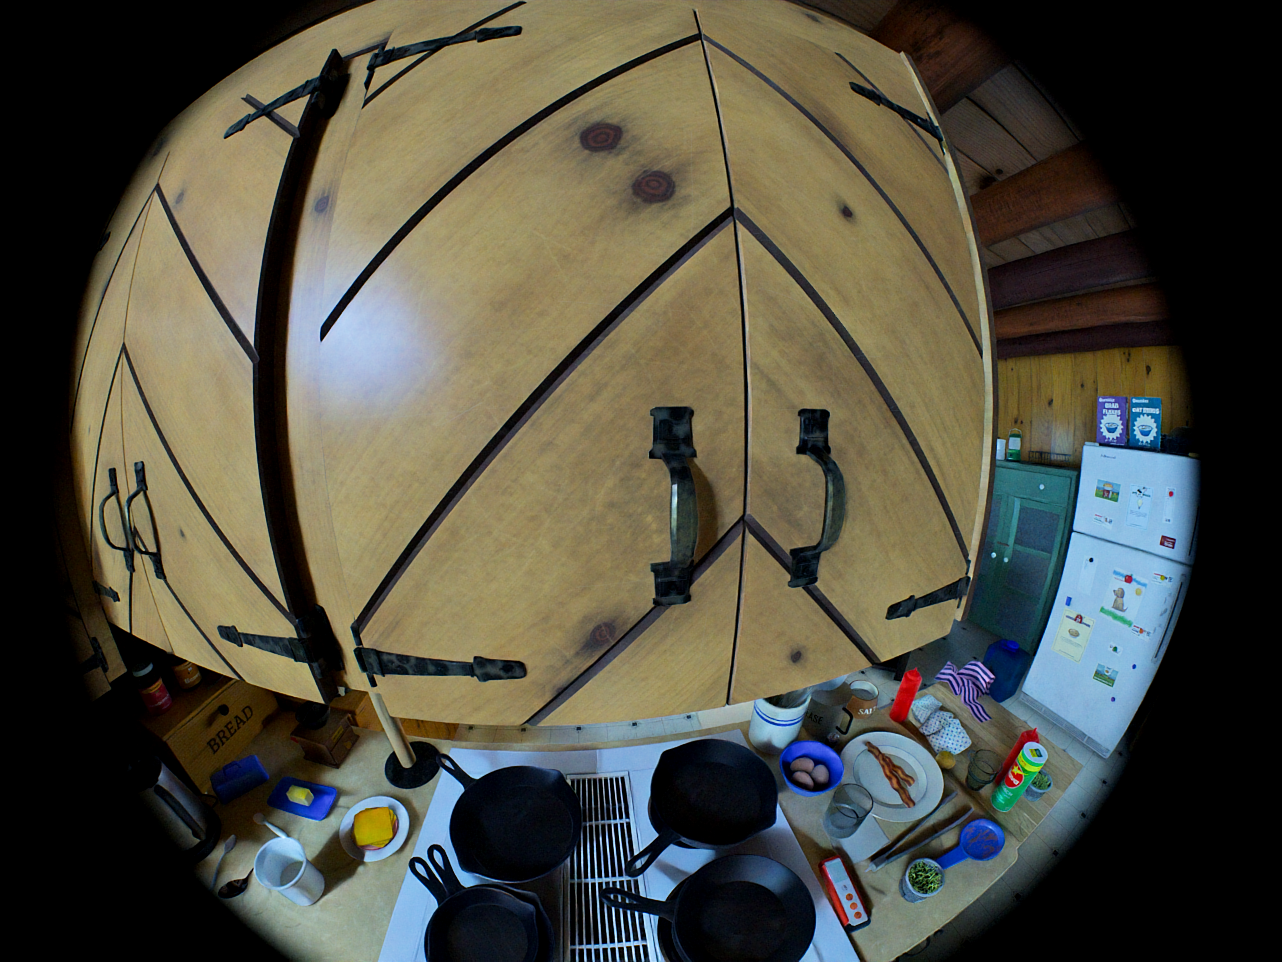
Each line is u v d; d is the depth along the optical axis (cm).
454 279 18.0
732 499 21.9
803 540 22.9
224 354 16.2
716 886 34.4
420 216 17.2
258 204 14.3
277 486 19.8
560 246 18.4
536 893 31.8
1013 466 154.8
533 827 47.1
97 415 12.9
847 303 20.7
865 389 21.8
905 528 24.0
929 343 21.8
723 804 51.3
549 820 49.0
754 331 20.4
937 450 23.4
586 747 72.5
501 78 15.4
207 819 21.0
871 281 20.6
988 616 167.6
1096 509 80.2
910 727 65.9
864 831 39.4
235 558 18.6
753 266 19.7
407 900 28.1
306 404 19.9
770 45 16.2
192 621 18.6
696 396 20.6
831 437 22.0
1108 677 56.0
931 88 21.0
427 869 32.2
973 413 23.4
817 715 67.7
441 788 54.7
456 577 20.8
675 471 18.9
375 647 21.0
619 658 22.8
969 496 24.7
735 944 23.6
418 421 19.1
